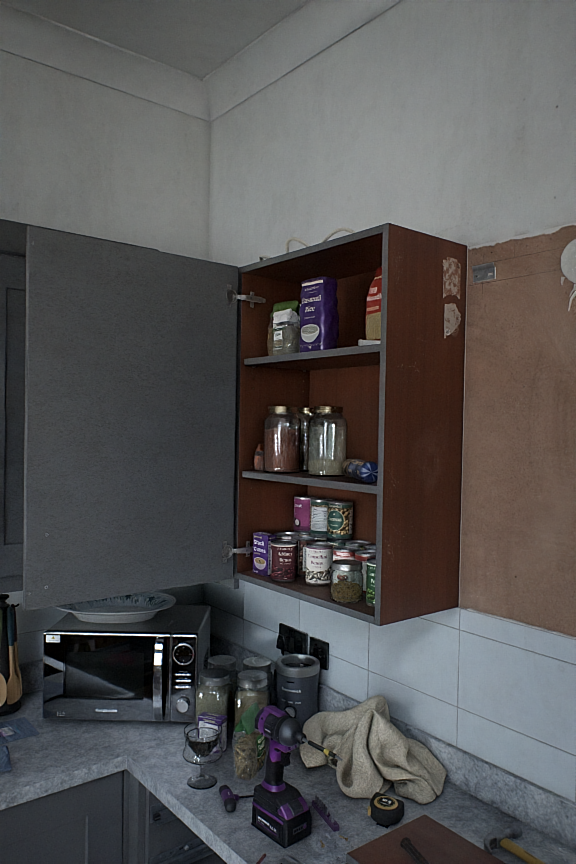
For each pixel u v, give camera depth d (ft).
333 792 5.510
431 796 5.399
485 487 5.485
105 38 7.418
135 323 5.818
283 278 6.733
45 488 5.378
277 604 7.586
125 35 7.353
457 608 5.663
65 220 7.591
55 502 5.431
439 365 5.432
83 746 6.210
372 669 6.432
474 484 5.568
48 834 5.724
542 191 5.085
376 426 6.323
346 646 6.711
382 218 6.368
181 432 6.131
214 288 6.304
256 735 5.821
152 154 8.231
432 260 5.341
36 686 7.476
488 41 5.456
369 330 5.751
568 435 4.930
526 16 5.190
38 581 5.365
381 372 5.073
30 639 7.460
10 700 6.864
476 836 4.952
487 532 5.470
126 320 5.766
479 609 5.529
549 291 5.047
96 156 7.793
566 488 4.942
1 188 7.156
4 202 7.179
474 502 5.568
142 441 5.892
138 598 7.583
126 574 5.835
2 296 6.160
